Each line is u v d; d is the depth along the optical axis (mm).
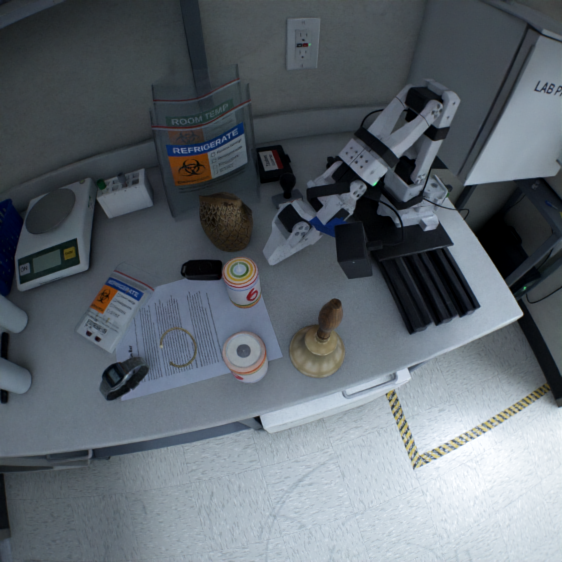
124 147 586
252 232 547
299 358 418
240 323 460
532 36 288
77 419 379
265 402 403
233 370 336
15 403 381
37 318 459
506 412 1179
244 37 469
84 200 535
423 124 297
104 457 1051
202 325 458
